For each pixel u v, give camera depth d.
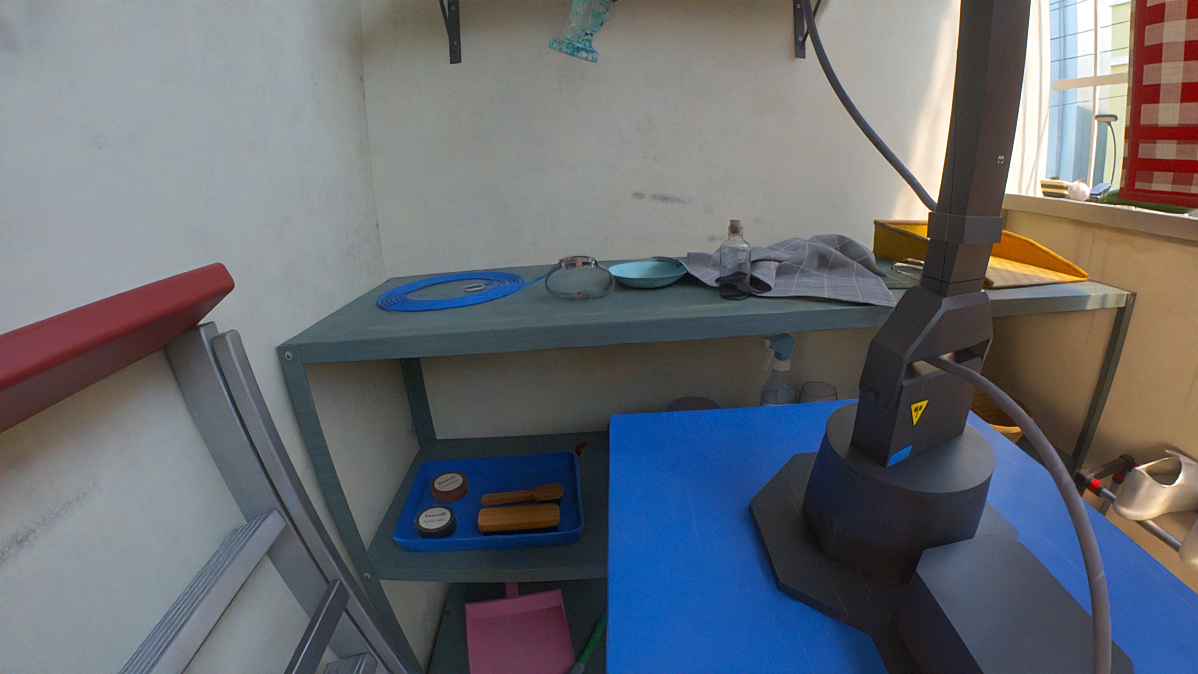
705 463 0.413
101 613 0.215
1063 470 0.137
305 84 0.563
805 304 0.545
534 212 0.870
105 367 0.231
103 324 0.198
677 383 1.005
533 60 0.777
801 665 0.212
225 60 0.388
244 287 0.455
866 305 0.531
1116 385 0.646
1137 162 0.442
